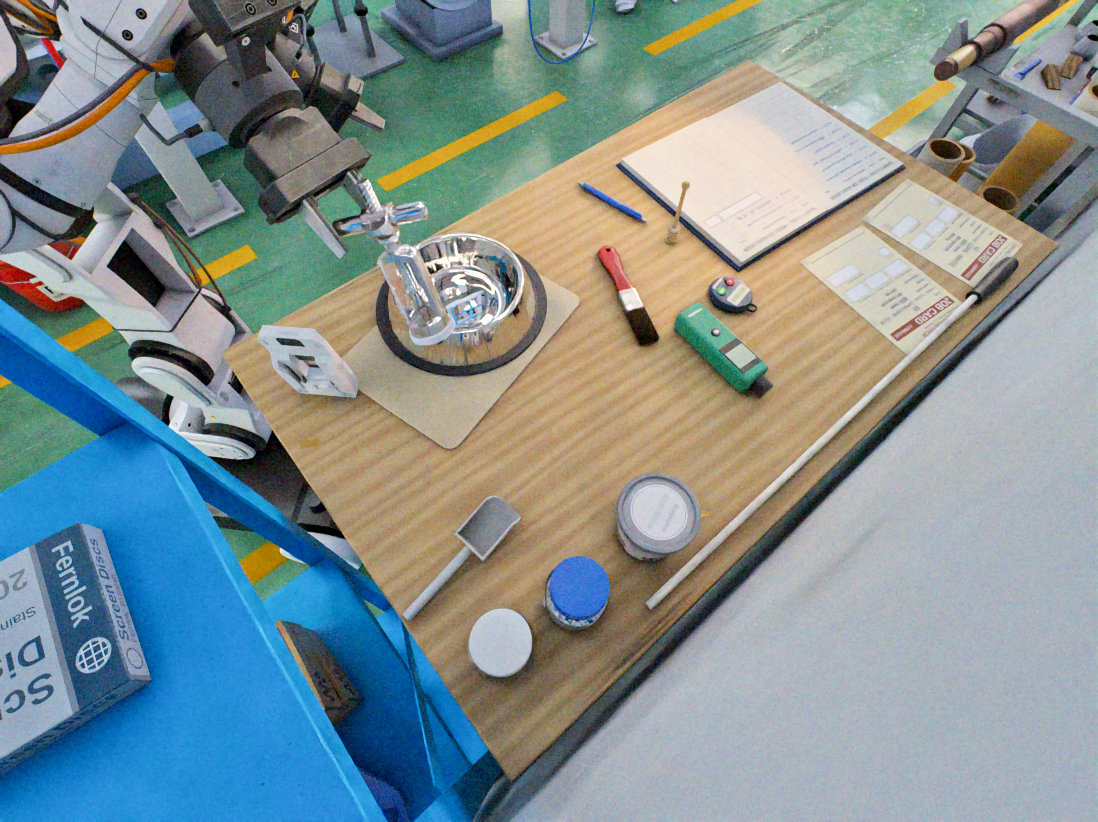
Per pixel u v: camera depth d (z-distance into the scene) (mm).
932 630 159
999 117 2172
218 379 1129
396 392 743
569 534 661
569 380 762
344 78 921
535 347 781
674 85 2550
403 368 761
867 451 798
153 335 982
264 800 337
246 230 2075
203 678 368
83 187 507
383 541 653
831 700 173
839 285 850
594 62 2624
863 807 116
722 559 650
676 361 780
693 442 721
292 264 2001
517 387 755
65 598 367
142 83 490
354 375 727
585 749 520
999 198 1353
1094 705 90
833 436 729
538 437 720
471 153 2303
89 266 836
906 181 964
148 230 903
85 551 382
